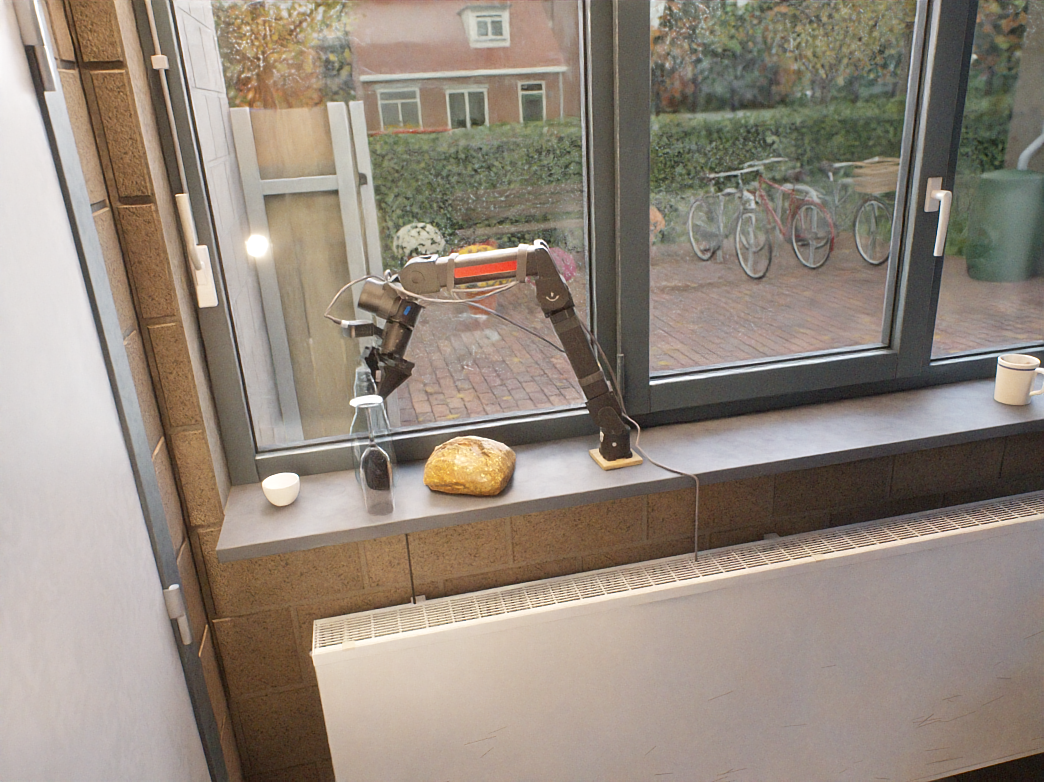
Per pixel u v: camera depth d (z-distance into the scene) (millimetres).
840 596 1634
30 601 764
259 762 1661
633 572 1600
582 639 1518
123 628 1010
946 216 1644
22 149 888
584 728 1595
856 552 1603
